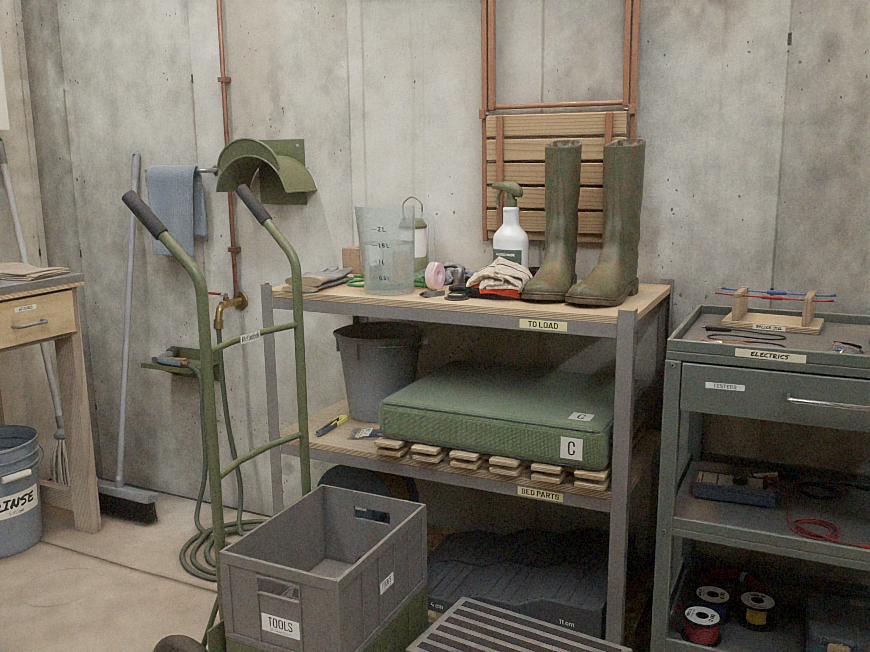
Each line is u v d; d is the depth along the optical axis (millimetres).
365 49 2374
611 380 2137
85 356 3151
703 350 1631
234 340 1776
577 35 2100
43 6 2903
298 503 1965
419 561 1941
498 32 2190
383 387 2237
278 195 2602
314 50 2449
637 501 2270
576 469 1836
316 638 1648
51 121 2993
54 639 2144
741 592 1930
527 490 1873
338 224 2529
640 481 2255
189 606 2301
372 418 2266
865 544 1614
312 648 1658
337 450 2093
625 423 1737
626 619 2037
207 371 1667
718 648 1803
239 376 2824
